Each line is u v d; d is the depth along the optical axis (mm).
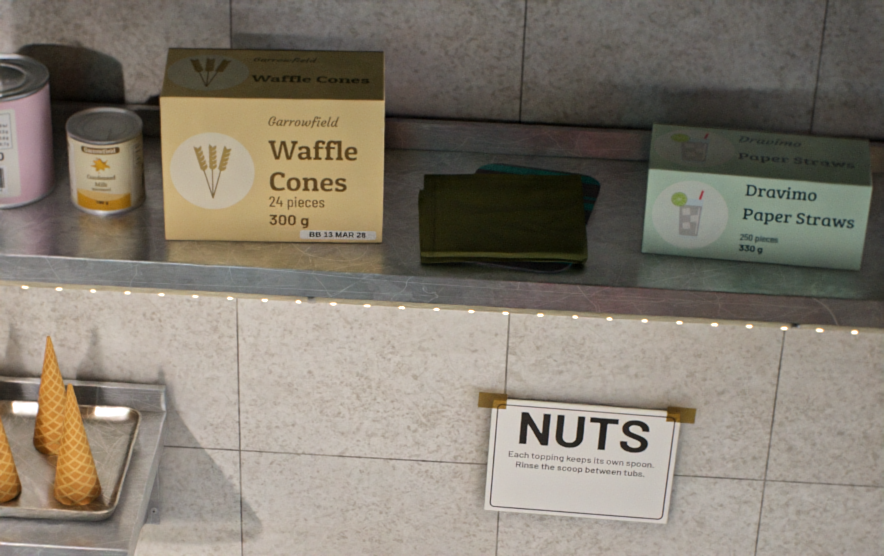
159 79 2439
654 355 2584
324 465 2696
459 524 2729
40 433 2557
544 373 2607
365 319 2583
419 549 2753
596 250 2274
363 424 2661
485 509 2697
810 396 2600
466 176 2385
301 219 2259
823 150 2259
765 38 2368
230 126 2204
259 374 2633
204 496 2732
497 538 2737
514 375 2611
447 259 2246
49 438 2555
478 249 2254
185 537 2767
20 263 2248
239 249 2260
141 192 2323
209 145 2214
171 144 2214
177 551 2779
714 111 2416
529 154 2433
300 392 2643
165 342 2618
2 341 2632
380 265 2241
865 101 2399
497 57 2399
